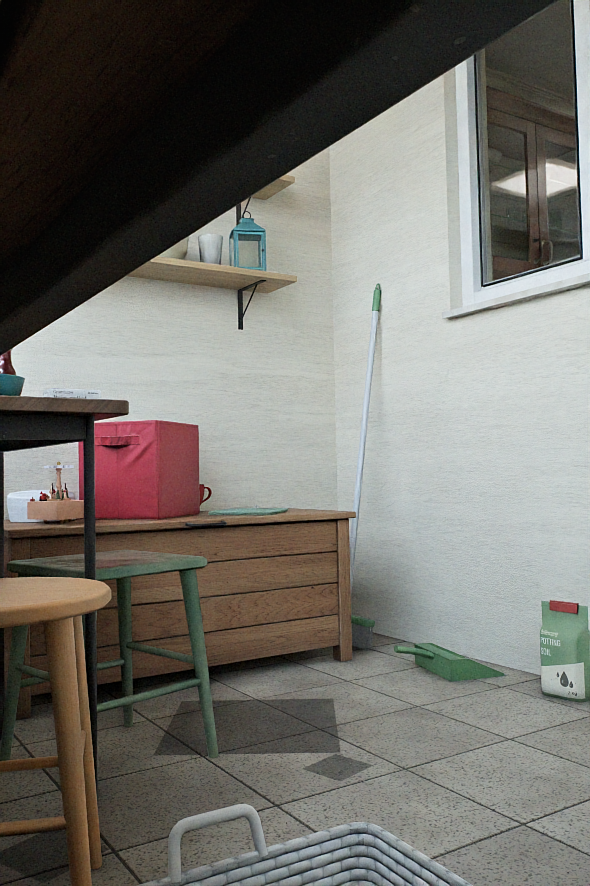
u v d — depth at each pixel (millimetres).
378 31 123
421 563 2674
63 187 249
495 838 1255
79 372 2563
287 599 2361
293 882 764
